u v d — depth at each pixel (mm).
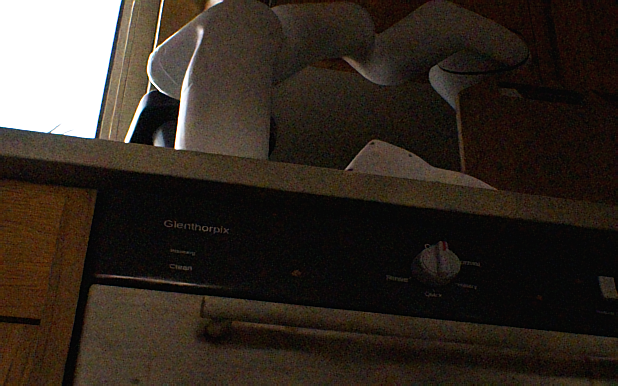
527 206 1036
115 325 884
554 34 1671
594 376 962
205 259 940
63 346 876
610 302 1015
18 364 837
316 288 948
